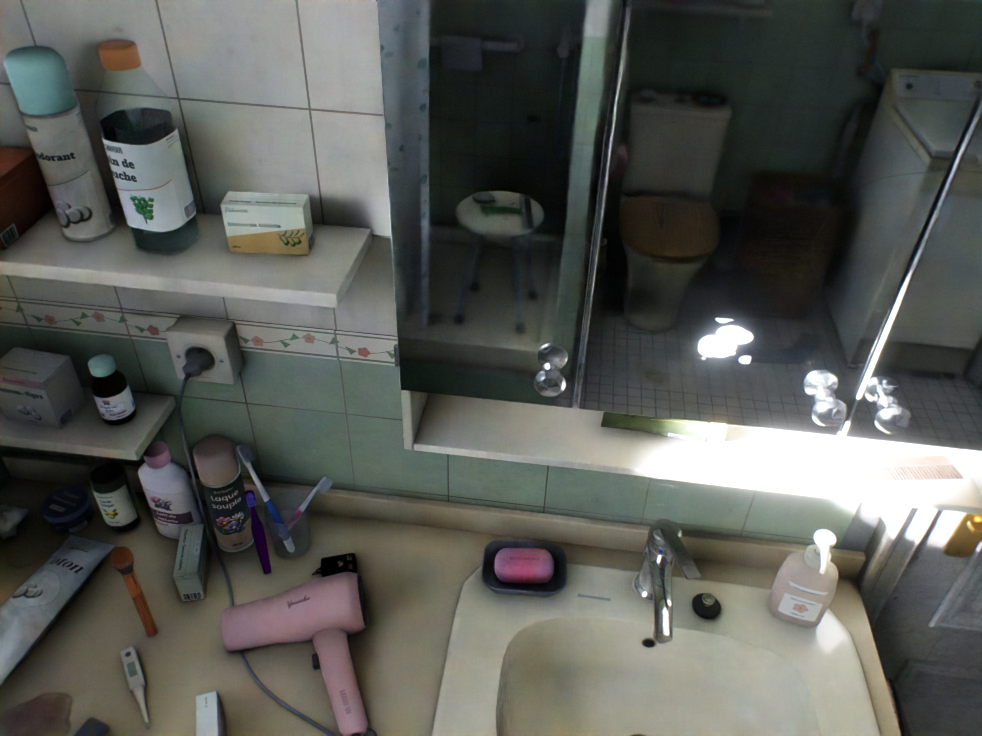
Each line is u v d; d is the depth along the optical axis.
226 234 0.885
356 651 1.083
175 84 0.875
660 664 1.159
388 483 1.231
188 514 1.189
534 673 1.160
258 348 1.094
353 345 1.069
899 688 1.391
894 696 1.147
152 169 0.824
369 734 0.994
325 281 0.857
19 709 1.010
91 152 0.874
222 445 1.107
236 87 0.868
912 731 1.486
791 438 1.002
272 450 1.218
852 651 1.092
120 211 0.967
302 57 0.838
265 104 0.876
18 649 1.033
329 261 0.890
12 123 0.931
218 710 0.962
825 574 1.056
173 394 1.171
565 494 1.195
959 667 1.333
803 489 0.936
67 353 1.148
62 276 0.869
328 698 1.030
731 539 1.192
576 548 1.233
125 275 0.857
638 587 1.155
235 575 1.176
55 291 1.079
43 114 0.818
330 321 1.050
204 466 1.097
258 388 1.142
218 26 0.830
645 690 1.172
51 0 0.837
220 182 0.943
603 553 1.227
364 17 0.805
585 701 1.163
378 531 1.248
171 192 0.852
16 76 0.796
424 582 1.175
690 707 1.159
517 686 1.135
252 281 0.852
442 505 1.228
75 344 1.135
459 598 1.143
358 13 0.803
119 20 0.840
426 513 1.238
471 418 1.014
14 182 0.896
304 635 1.052
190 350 1.078
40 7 0.843
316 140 0.894
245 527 1.195
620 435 0.997
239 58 0.848
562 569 1.162
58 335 1.128
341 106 0.866
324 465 1.224
